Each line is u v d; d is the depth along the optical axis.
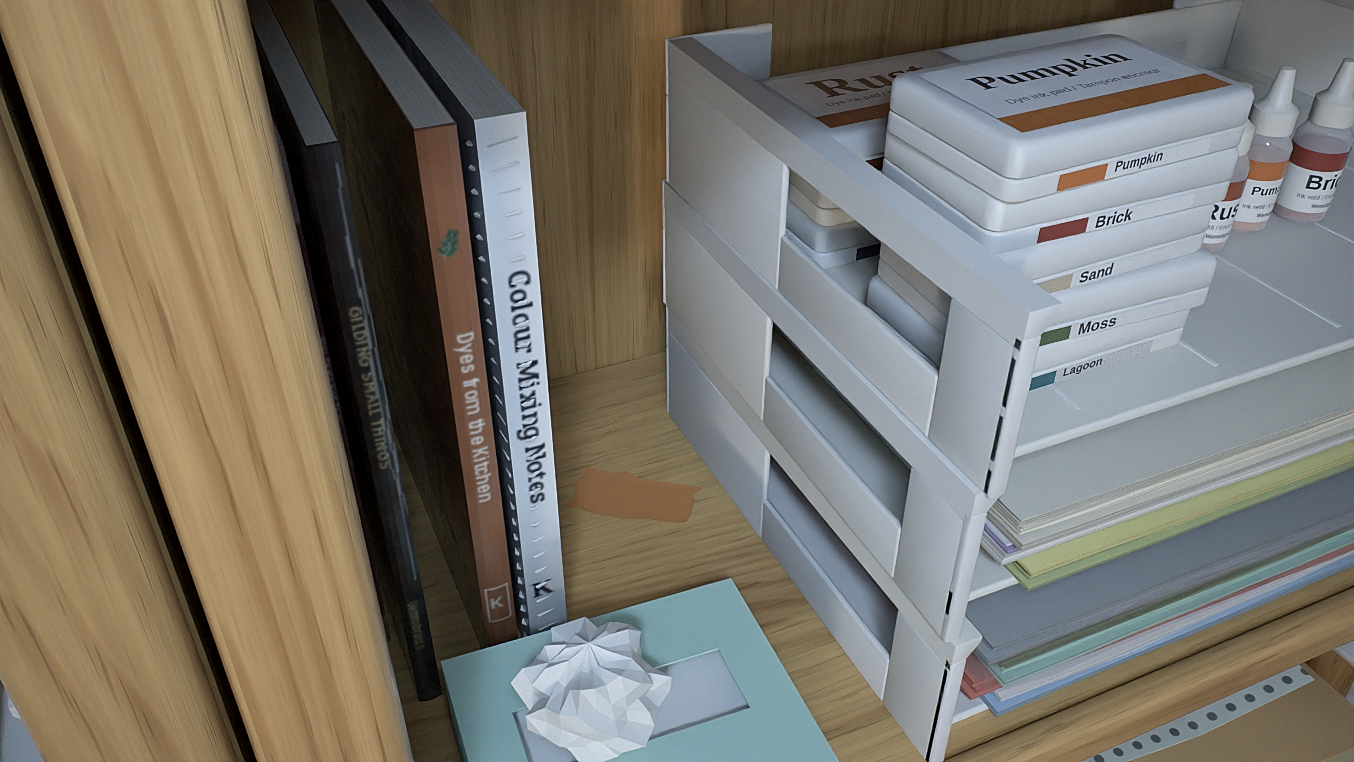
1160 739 0.588
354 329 0.333
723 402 0.506
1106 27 0.563
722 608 0.418
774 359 0.499
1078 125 0.318
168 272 0.171
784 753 0.367
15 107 0.176
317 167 0.303
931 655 0.387
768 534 0.495
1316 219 0.462
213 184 0.167
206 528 0.199
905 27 0.579
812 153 0.377
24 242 0.163
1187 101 0.333
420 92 0.330
